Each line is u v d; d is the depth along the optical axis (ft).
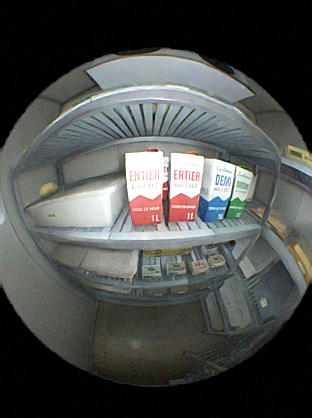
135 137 1.385
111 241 0.785
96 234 0.812
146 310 2.700
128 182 0.724
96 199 0.708
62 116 0.200
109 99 0.241
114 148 1.541
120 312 2.509
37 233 0.753
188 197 0.849
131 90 0.221
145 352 1.036
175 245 0.837
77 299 1.665
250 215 1.171
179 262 1.614
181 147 1.592
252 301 0.673
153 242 0.807
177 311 2.612
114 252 1.575
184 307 2.729
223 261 1.500
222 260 1.525
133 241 0.788
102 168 1.729
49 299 0.707
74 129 0.486
